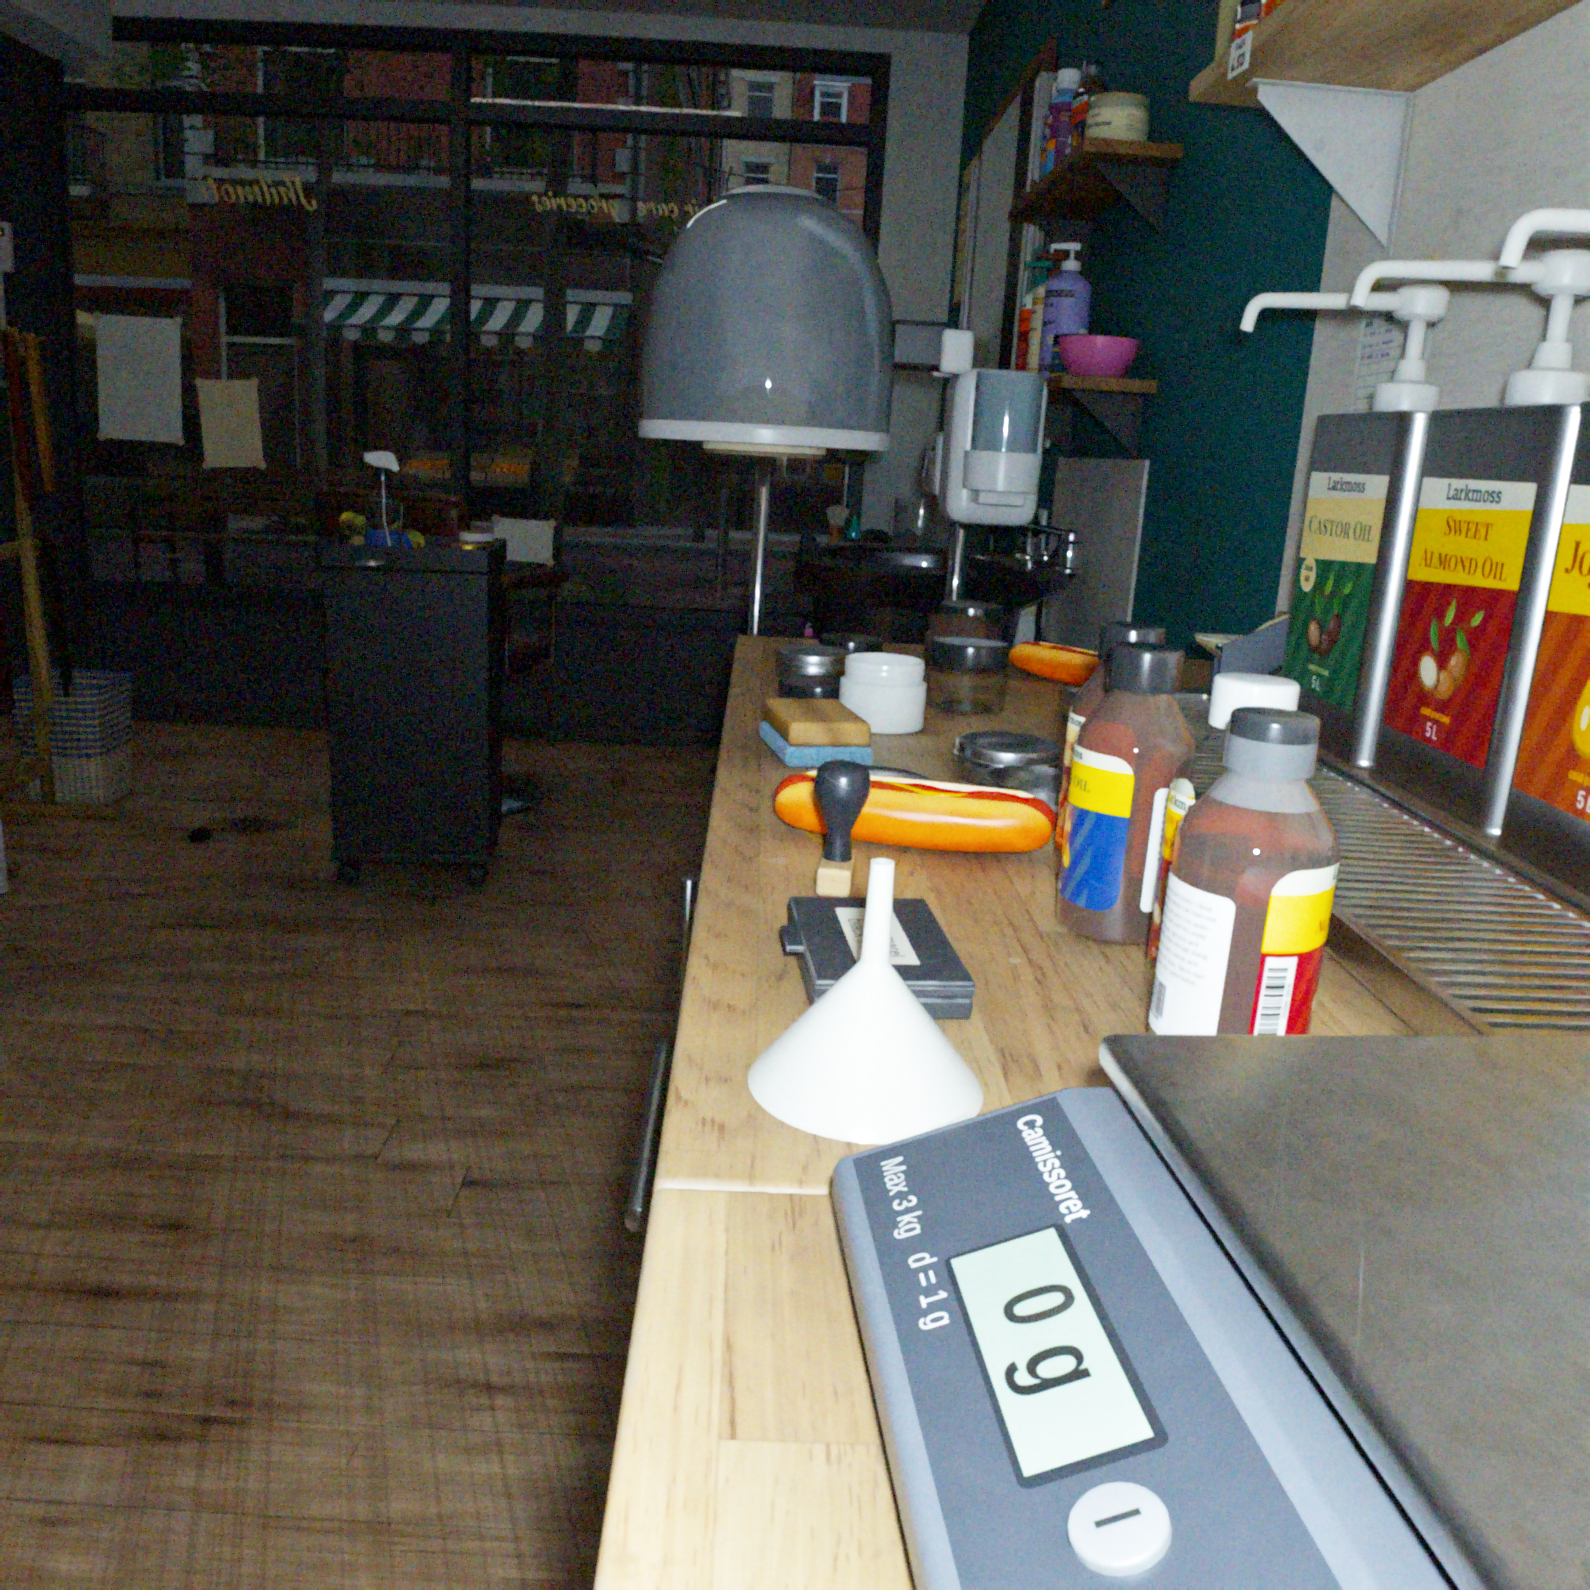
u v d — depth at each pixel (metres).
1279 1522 0.202
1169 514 1.882
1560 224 0.582
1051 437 2.504
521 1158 1.985
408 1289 1.660
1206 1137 0.285
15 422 3.122
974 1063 0.443
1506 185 1.028
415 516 3.418
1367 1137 0.288
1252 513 1.560
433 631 2.977
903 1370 0.259
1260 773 0.403
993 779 0.784
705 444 1.681
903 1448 0.241
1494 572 0.764
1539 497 0.723
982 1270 0.280
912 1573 0.236
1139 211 1.954
